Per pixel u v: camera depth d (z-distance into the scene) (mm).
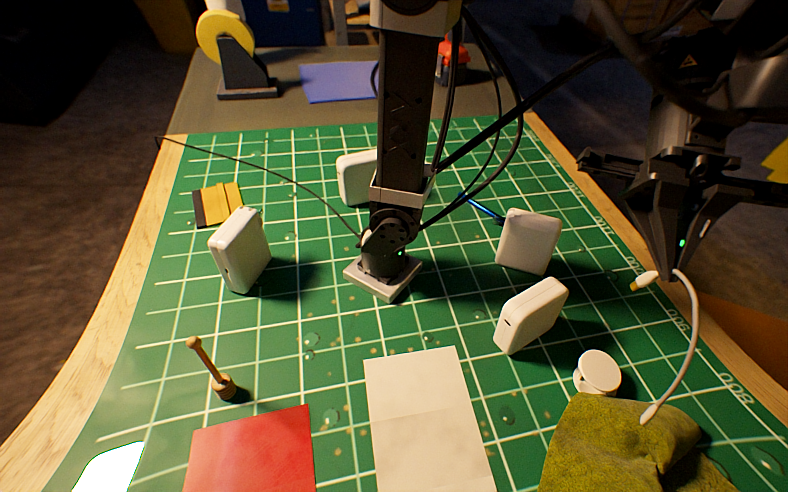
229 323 521
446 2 315
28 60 2347
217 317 526
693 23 3848
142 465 408
